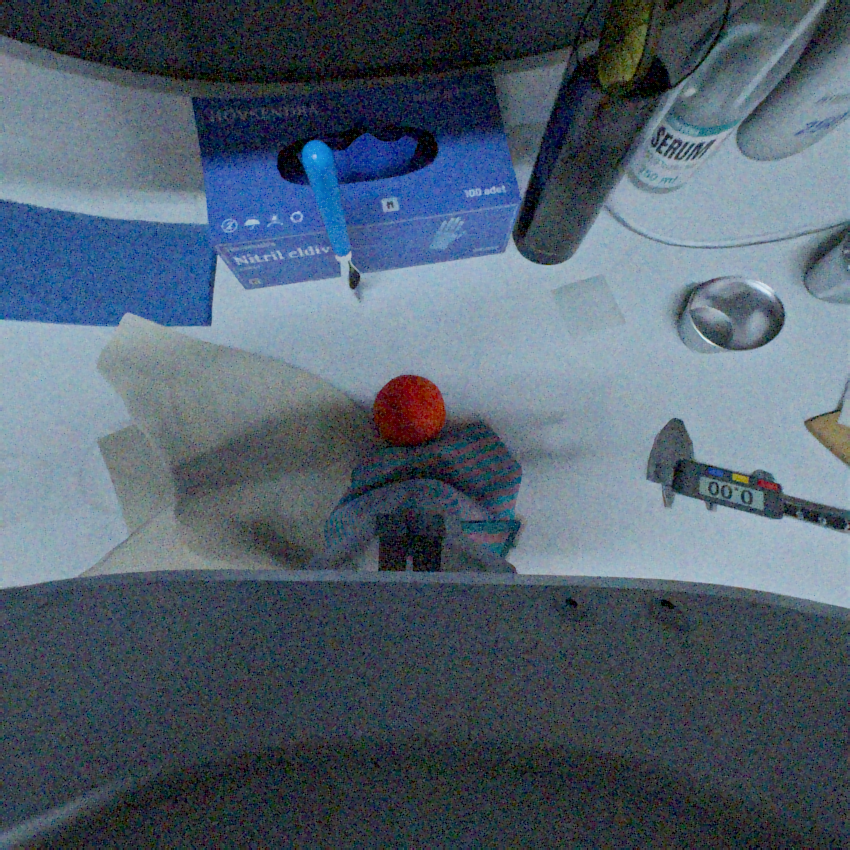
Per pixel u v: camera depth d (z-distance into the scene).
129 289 0.380
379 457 0.324
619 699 0.065
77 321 0.372
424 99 0.357
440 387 0.366
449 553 0.123
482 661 0.070
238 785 0.057
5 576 0.330
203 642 0.073
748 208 0.411
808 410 0.364
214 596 0.083
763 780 0.061
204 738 0.059
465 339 0.377
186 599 0.082
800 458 0.354
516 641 0.074
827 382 0.370
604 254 0.400
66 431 0.354
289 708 0.062
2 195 0.403
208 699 0.064
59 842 0.057
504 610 0.081
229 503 0.304
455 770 0.058
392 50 0.371
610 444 0.355
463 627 0.077
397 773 0.057
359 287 0.389
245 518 0.308
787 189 0.414
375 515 0.138
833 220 0.385
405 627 0.076
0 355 0.369
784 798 0.061
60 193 0.407
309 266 0.368
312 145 0.226
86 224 0.394
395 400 0.311
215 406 0.356
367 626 0.076
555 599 0.085
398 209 0.331
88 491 0.342
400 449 0.321
